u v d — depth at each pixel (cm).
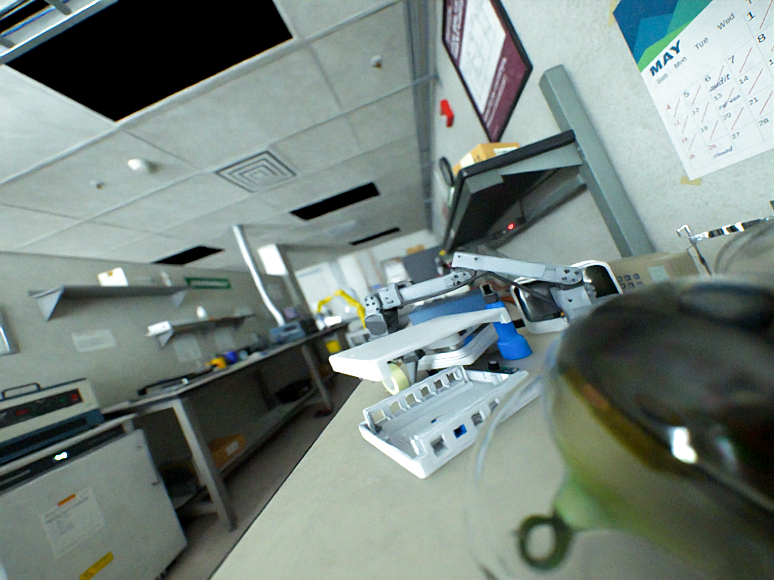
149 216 268.3
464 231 165.6
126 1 110.1
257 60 148.1
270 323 370.6
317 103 190.1
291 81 167.4
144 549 119.6
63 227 245.6
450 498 19.6
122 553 113.0
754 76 41.3
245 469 209.1
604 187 72.3
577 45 67.9
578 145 73.6
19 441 107.7
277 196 302.8
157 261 385.8
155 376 208.2
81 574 101.2
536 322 54.1
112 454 123.0
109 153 180.9
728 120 46.5
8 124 144.1
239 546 20.9
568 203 99.4
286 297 439.0
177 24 122.4
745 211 49.8
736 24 40.8
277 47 144.5
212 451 187.7
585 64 68.0
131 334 205.1
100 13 111.4
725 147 48.4
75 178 193.6
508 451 22.7
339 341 667.1
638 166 66.3
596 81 67.2
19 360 148.2
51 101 139.1
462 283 35.2
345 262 718.5
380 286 705.4
